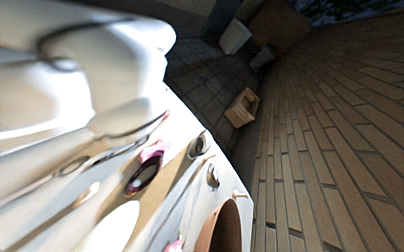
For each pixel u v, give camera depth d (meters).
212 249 0.422
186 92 1.237
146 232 0.368
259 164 0.823
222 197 0.483
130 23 0.217
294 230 0.534
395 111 0.576
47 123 0.339
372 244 0.426
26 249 0.315
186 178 0.442
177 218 0.400
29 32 0.161
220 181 0.499
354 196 0.478
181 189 0.425
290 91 1.247
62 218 0.333
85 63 0.161
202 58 1.822
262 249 0.581
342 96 0.760
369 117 0.599
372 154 0.514
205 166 0.489
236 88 1.917
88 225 0.340
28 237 0.318
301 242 0.507
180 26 1.611
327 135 0.643
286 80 1.581
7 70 0.247
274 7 3.400
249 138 1.132
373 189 0.468
